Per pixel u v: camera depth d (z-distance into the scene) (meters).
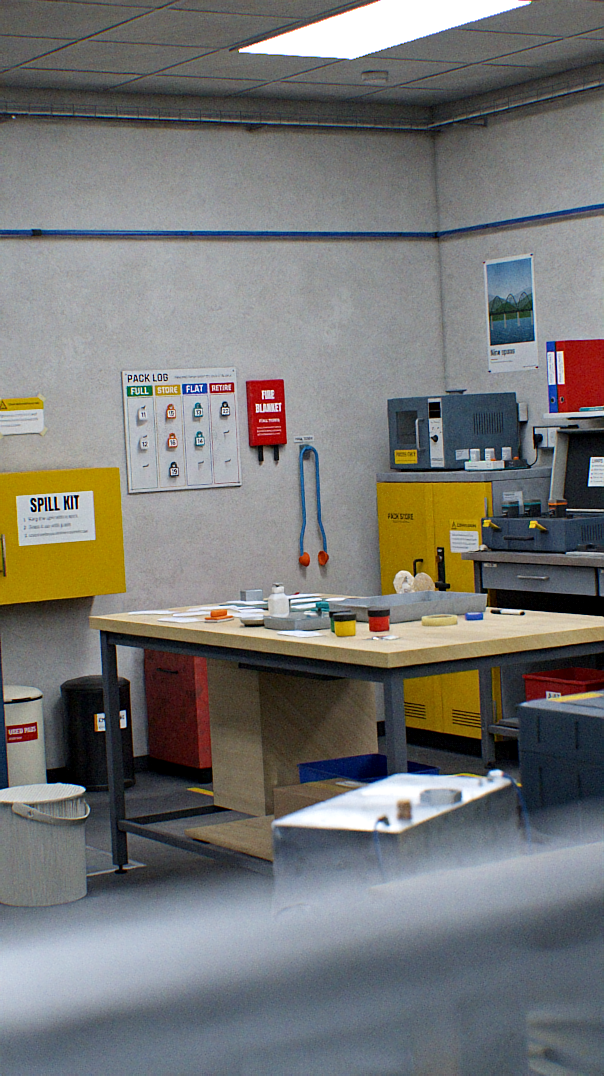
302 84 8.890
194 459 9.049
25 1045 0.314
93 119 8.676
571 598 8.919
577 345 8.660
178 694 8.648
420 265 9.684
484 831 3.532
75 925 6.240
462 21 7.572
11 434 8.600
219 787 7.067
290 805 6.056
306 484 9.374
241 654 6.149
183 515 9.040
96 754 8.508
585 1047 0.394
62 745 8.753
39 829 6.494
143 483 8.918
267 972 0.330
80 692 8.499
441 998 0.349
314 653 5.740
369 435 9.551
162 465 8.966
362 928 0.340
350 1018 0.339
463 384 9.653
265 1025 0.319
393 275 9.604
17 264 8.599
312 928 0.336
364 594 9.554
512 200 9.250
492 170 9.355
